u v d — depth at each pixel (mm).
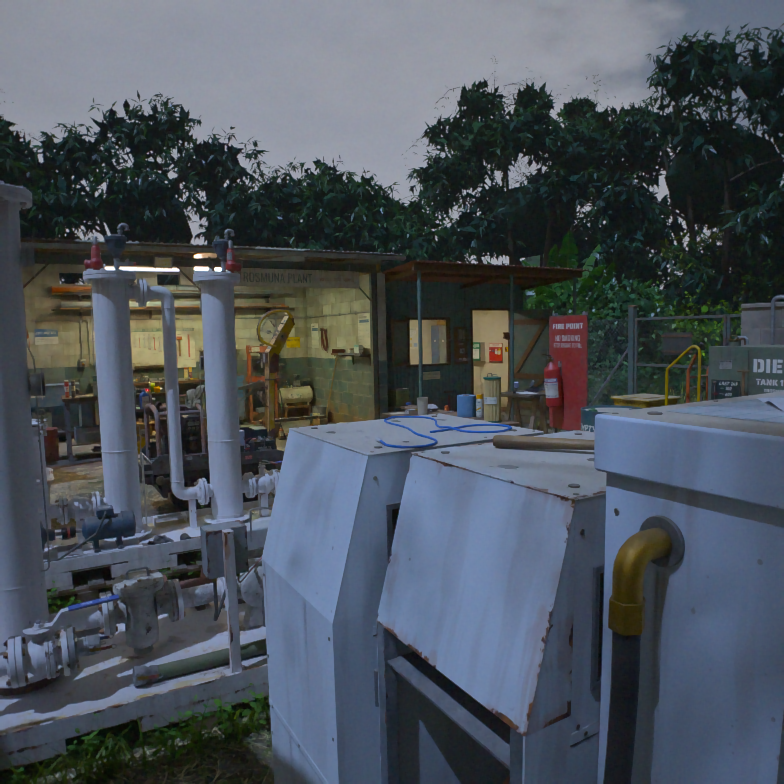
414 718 1275
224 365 4380
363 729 1268
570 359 6036
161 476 5404
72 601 3559
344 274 9539
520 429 1502
